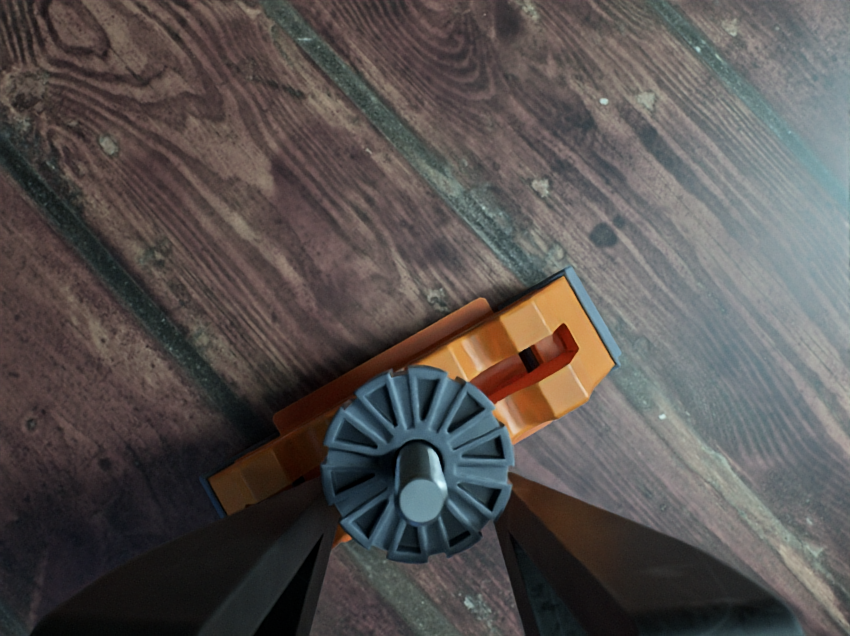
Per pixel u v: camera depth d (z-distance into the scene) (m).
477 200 0.214
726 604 0.069
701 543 0.210
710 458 0.212
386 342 0.210
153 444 0.205
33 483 0.203
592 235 0.215
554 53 0.218
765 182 0.218
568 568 0.087
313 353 0.209
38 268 0.207
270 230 0.211
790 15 0.222
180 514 0.204
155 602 0.071
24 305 0.206
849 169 0.220
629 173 0.216
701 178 0.217
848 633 0.210
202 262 0.209
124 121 0.211
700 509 0.211
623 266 0.214
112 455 0.204
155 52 0.213
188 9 0.214
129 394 0.206
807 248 0.217
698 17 0.221
